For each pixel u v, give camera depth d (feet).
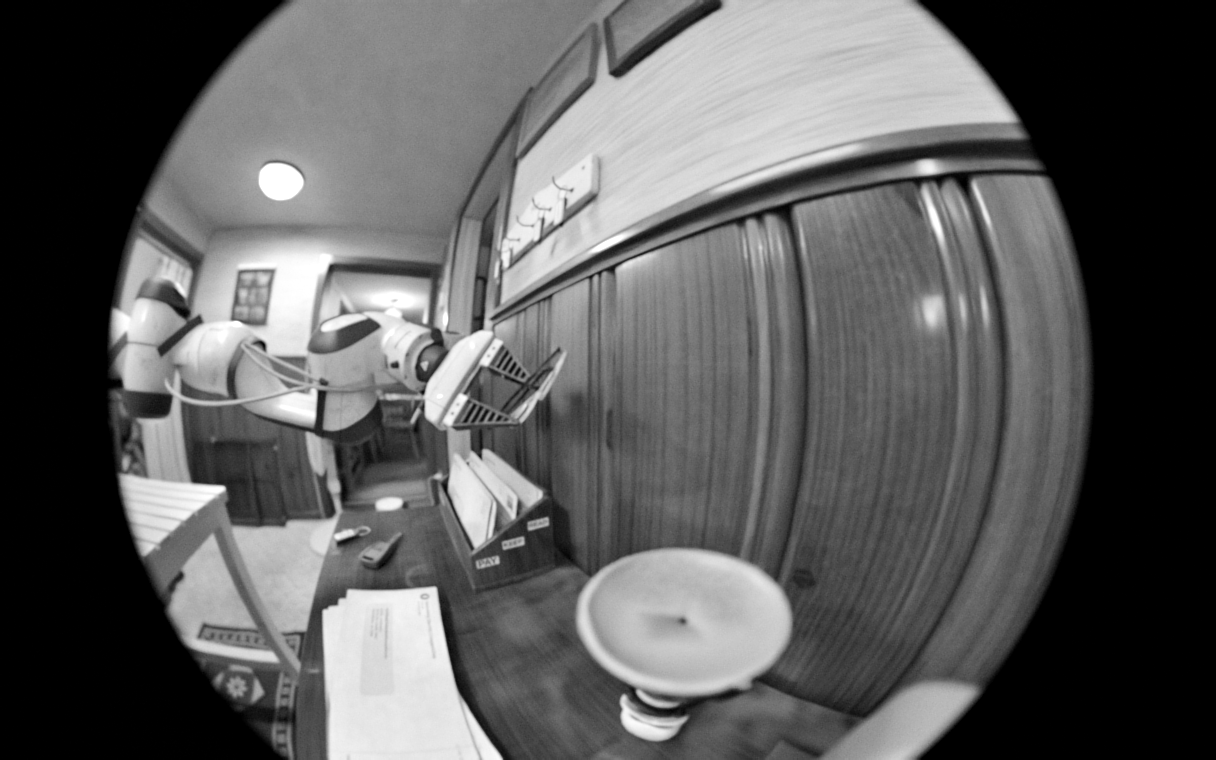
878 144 0.246
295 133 1.477
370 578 0.730
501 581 0.897
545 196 1.416
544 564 1.018
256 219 2.584
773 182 0.456
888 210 0.298
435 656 0.452
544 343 1.343
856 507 0.370
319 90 1.100
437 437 5.425
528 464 1.493
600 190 1.091
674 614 0.337
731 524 0.593
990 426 0.166
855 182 0.331
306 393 4.120
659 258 0.784
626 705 0.336
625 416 0.900
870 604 0.288
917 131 0.166
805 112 0.402
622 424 0.910
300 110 1.184
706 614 0.327
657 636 0.293
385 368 1.060
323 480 4.230
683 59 0.656
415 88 1.820
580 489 1.095
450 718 0.275
